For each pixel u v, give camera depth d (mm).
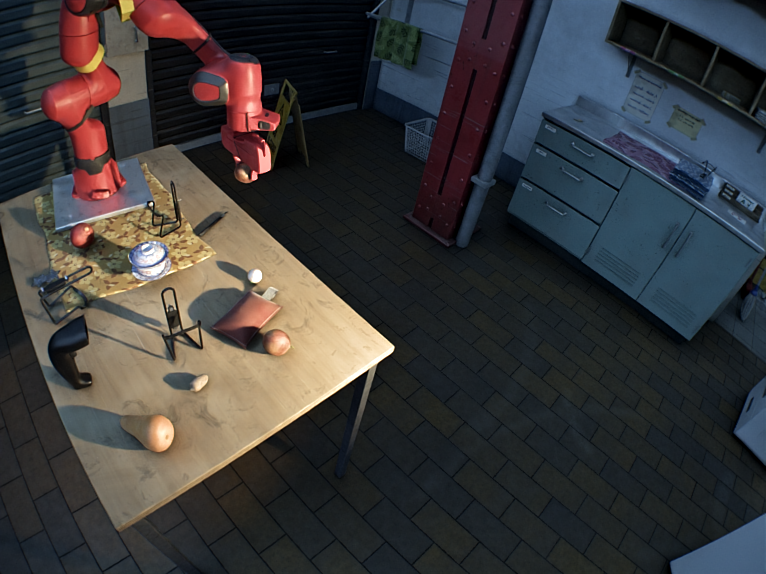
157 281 1025
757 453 1774
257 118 988
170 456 720
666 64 2229
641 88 2427
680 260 2173
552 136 2470
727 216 1953
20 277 936
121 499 637
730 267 1957
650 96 2407
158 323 934
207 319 971
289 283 1103
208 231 1197
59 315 885
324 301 1079
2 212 1099
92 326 886
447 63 3417
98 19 864
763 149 1990
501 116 2136
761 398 1867
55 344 669
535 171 2655
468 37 2012
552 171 2569
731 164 2186
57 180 1236
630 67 2413
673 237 2159
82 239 1014
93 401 758
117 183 1238
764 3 1606
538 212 2761
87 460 669
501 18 1842
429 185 2624
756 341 2592
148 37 2291
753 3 1656
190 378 851
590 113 2694
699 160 2338
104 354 842
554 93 2895
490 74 2026
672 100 2311
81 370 800
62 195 1183
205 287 1042
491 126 2238
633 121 2567
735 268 1936
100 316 911
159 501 654
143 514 634
